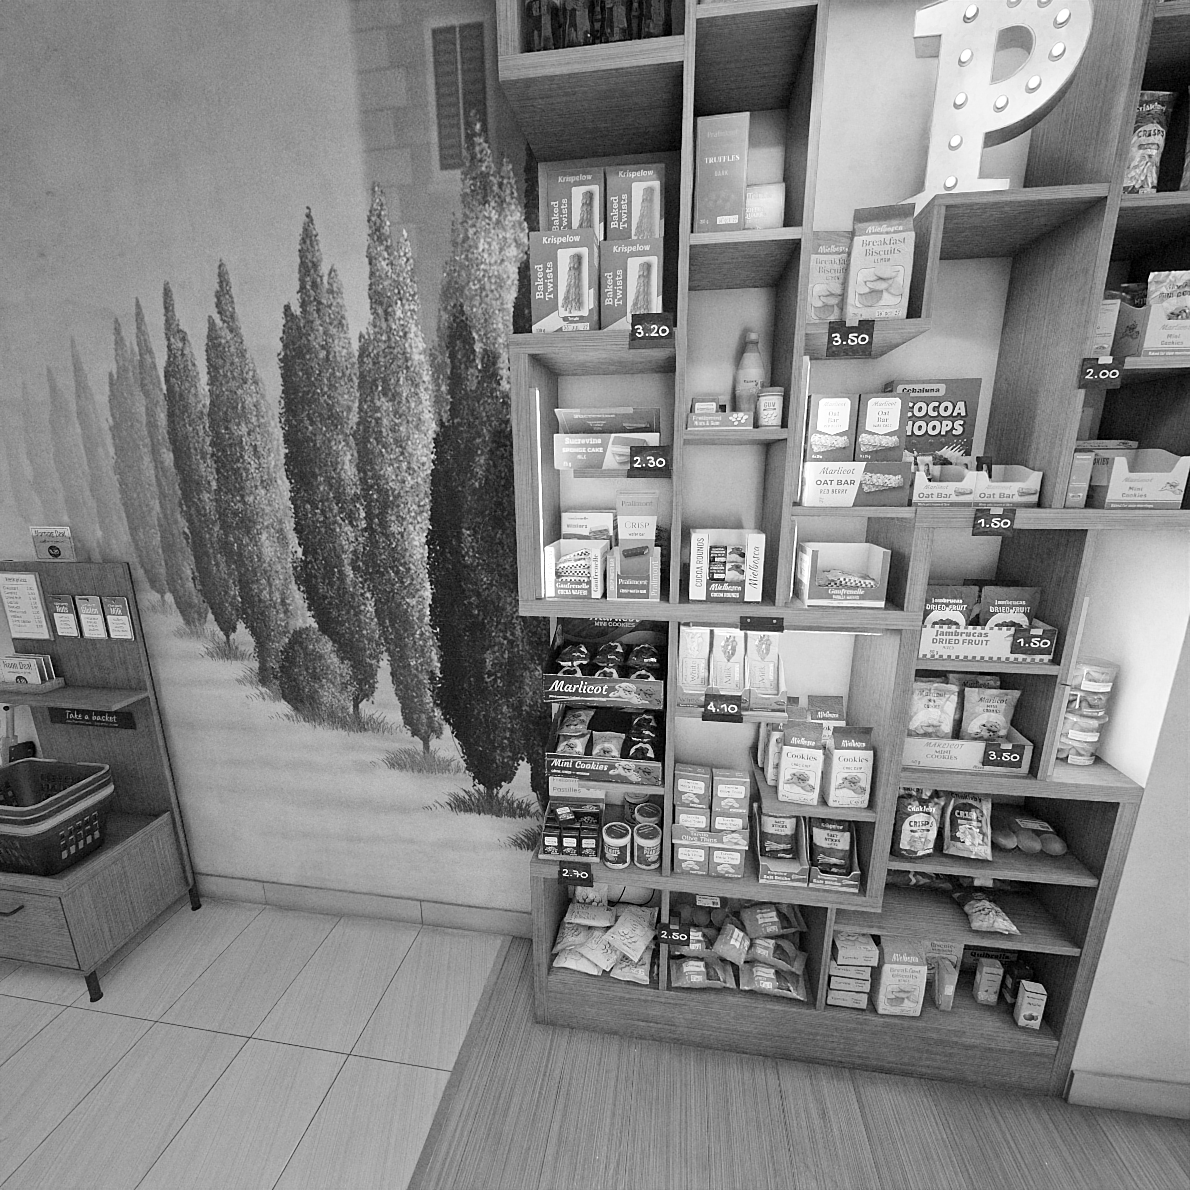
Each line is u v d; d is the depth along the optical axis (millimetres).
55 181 1532
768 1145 1305
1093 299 1000
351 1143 1312
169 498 1712
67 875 1634
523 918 1873
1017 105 998
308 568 1697
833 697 1470
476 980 1736
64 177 1526
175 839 1923
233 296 1533
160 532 1745
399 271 1452
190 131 1447
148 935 1905
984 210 1020
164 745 1854
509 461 1526
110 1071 1469
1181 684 1126
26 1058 1500
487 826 1821
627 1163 1272
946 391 1263
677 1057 1504
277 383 1573
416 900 1930
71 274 1589
